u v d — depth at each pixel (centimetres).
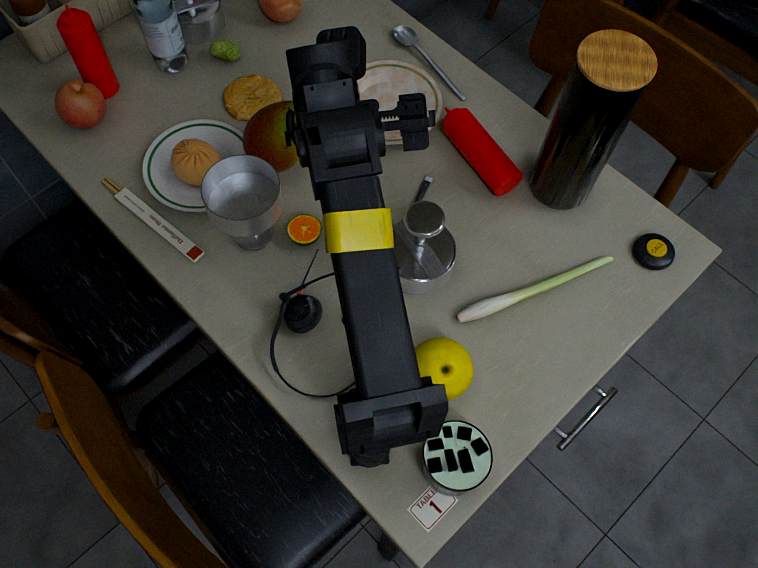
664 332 187.5
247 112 124.2
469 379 96.6
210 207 104.7
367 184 58.9
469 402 102.0
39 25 122.7
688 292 192.8
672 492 168.9
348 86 63.8
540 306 109.0
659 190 148.0
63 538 162.8
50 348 104.3
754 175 210.4
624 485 169.6
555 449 173.2
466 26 236.2
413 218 99.5
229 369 133.6
